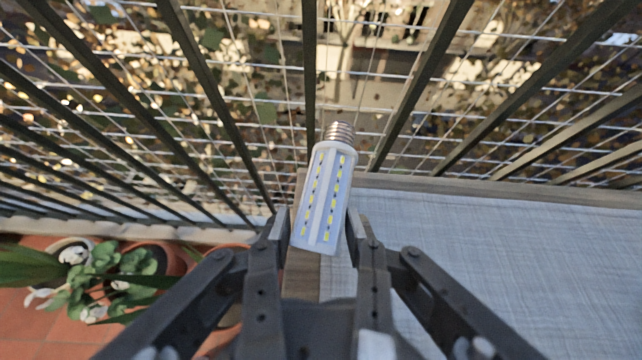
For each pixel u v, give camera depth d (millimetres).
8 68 208
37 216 713
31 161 377
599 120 218
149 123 259
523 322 165
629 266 192
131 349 57
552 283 181
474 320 65
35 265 627
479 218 208
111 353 56
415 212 208
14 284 536
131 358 55
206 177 397
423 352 152
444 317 74
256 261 89
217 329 568
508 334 62
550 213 216
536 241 200
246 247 680
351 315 68
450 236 197
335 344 60
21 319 706
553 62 171
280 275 818
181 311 68
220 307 89
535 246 197
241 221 817
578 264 191
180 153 319
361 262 89
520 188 231
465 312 67
